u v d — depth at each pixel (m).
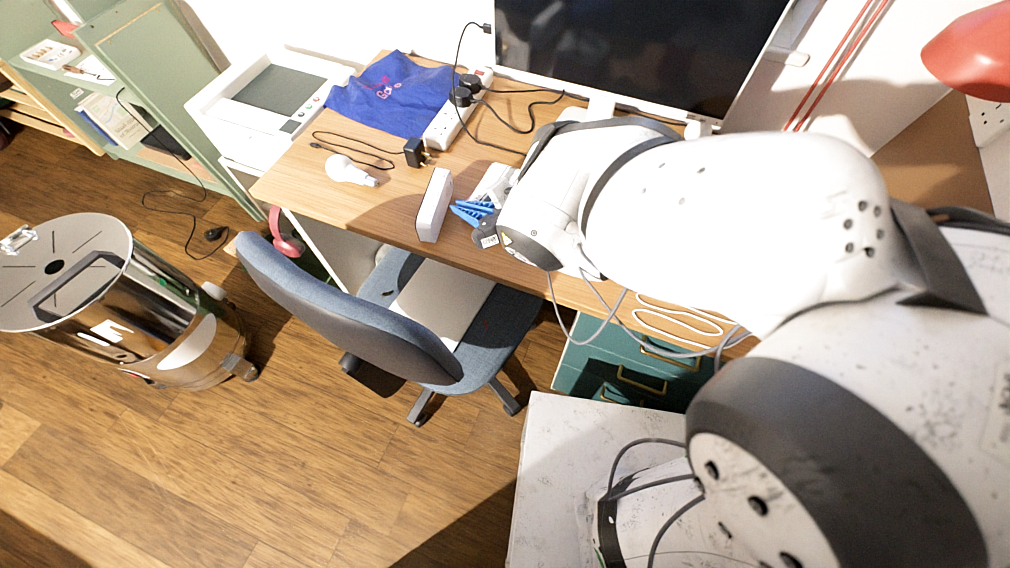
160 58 1.298
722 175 0.196
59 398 1.413
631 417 0.817
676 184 0.218
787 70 0.856
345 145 0.976
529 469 0.770
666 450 0.786
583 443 0.792
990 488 0.126
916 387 0.139
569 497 0.746
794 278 0.181
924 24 0.719
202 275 1.658
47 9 1.601
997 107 0.649
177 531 1.217
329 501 1.256
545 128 0.489
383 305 1.067
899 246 0.184
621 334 0.845
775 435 0.143
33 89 1.701
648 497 0.402
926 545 0.121
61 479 1.287
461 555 1.187
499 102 1.054
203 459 1.316
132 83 1.254
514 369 1.463
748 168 0.187
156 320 1.078
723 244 0.192
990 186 0.622
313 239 1.102
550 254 0.497
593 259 0.308
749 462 0.151
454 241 0.836
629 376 1.015
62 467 1.304
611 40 0.787
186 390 1.360
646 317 0.751
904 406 0.136
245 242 0.593
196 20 1.401
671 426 0.808
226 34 1.402
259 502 1.255
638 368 0.954
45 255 0.977
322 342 1.514
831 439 0.134
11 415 1.384
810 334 0.173
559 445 0.791
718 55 0.738
